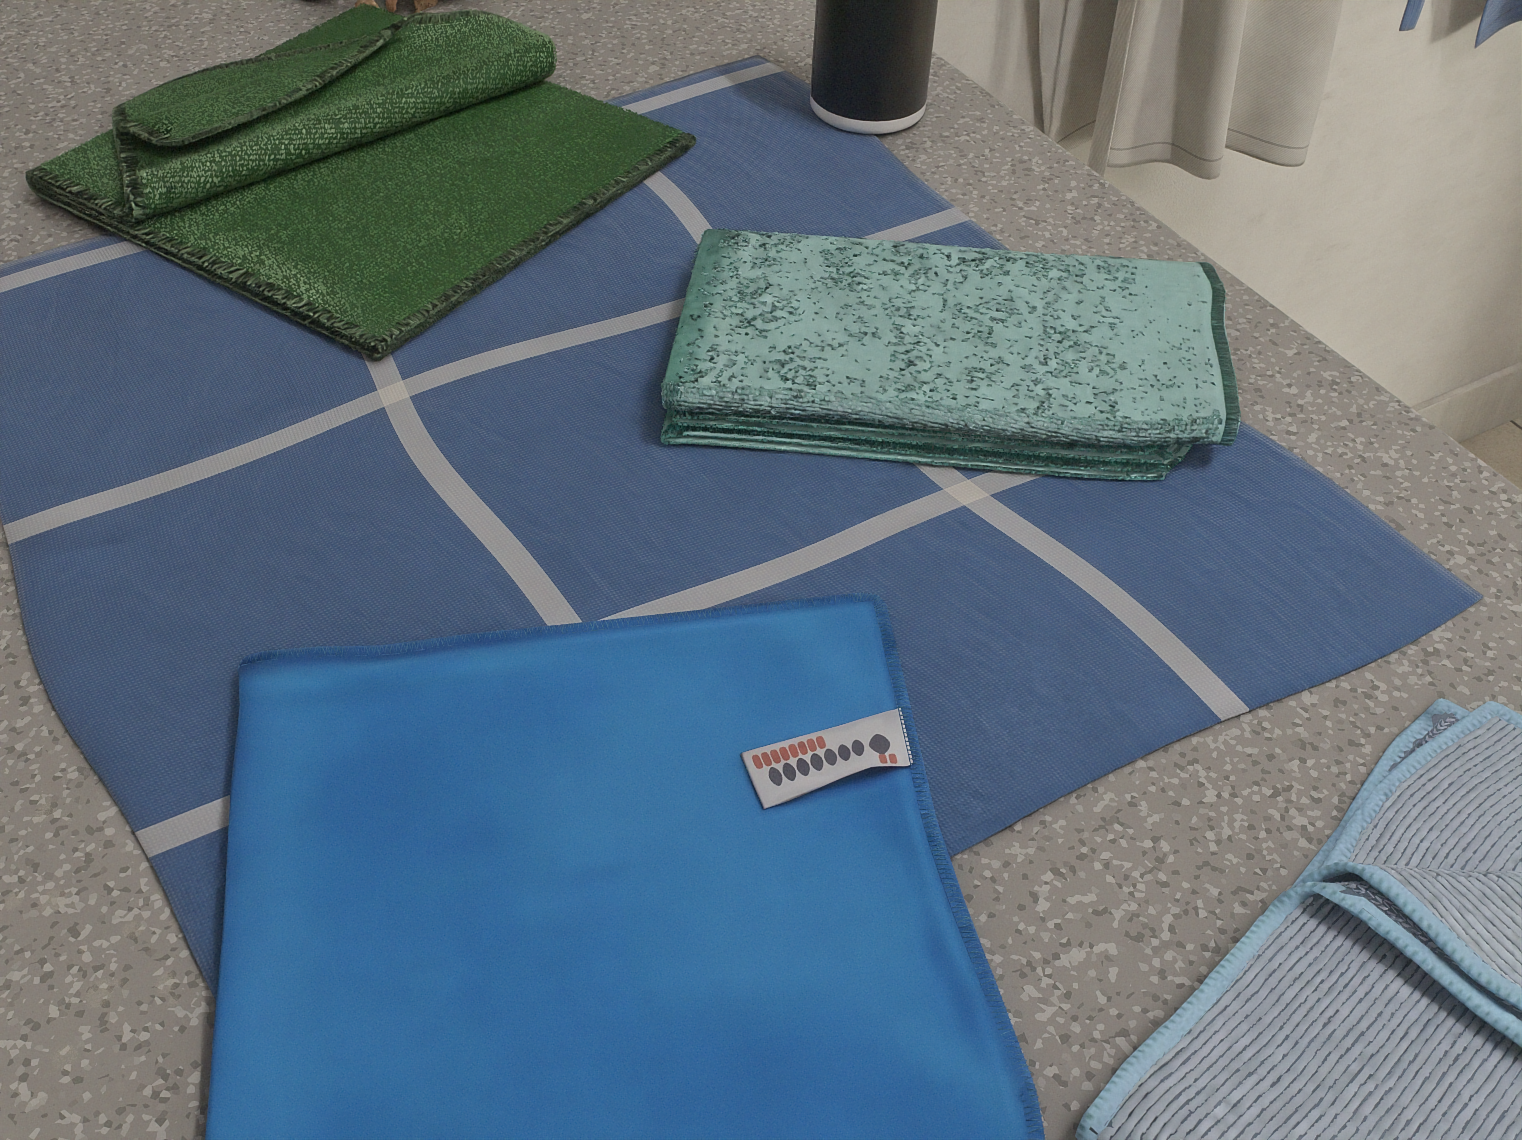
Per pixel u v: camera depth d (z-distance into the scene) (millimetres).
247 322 654
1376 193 1646
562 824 470
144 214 685
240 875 454
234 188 707
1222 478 589
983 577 553
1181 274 642
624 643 519
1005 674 522
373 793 479
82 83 793
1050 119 1350
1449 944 426
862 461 595
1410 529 572
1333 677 521
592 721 498
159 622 536
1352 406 621
